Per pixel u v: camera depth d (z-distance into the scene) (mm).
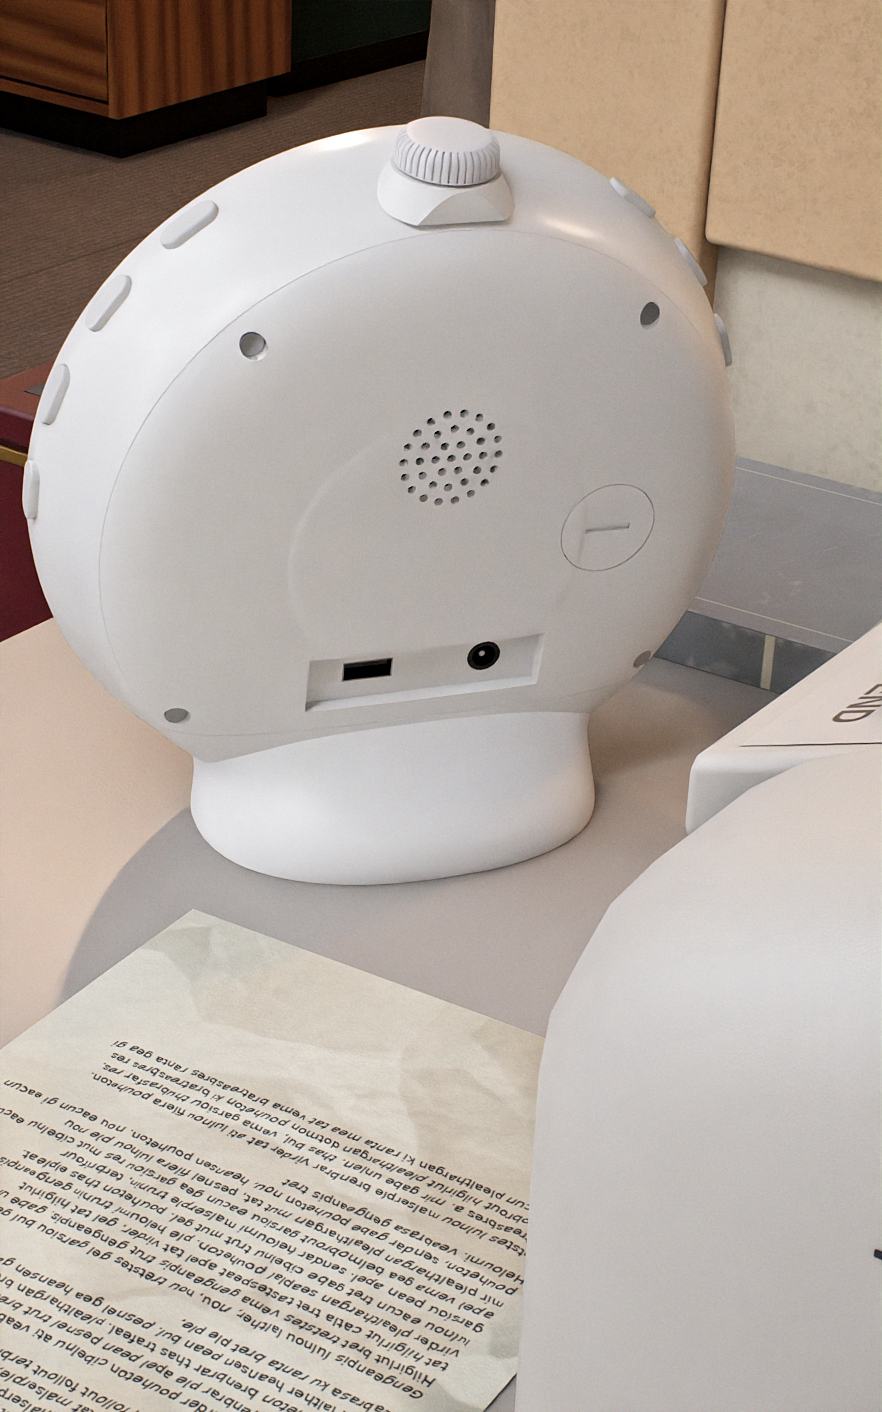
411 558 651
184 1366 511
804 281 932
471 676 686
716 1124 367
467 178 609
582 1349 400
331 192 618
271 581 642
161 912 657
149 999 621
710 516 681
